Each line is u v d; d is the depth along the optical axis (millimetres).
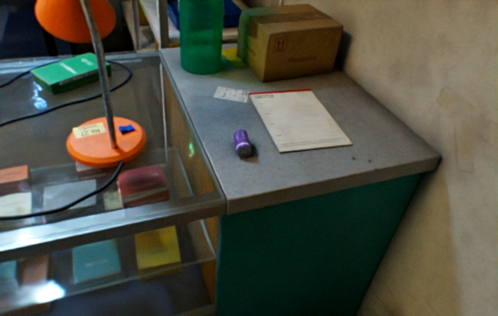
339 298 1016
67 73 806
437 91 726
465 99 672
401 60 800
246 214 667
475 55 641
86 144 646
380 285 991
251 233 706
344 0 947
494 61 612
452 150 714
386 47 835
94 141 654
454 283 760
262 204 634
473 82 652
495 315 683
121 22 2640
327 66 957
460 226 724
